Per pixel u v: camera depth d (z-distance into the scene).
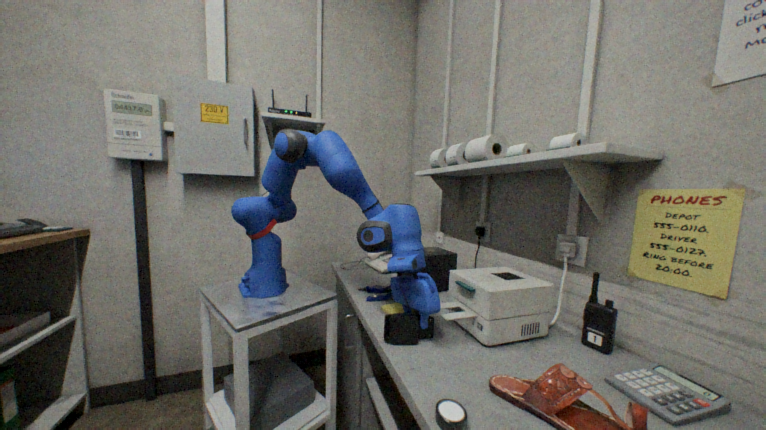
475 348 0.612
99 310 1.249
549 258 0.813
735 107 0.474
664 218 0.563
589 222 0.705
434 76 1.449
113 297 1.262
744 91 0.465
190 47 1.261
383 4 1.553
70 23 1.113
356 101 1.559
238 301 0.939
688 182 0.530
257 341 1.512
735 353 0.475
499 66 1.003
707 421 0.427
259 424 0.920
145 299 1.282
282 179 0.907
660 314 0.571
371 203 0.810
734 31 0.474
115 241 1.242
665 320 0.563
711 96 0.501
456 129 1.261
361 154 1.604
